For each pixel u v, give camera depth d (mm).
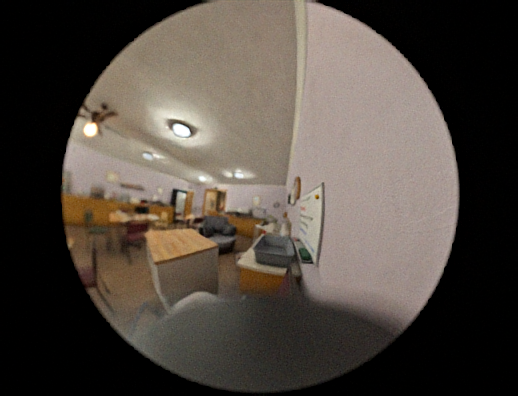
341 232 248
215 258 889
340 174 278
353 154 200
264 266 688
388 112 66
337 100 212
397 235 71
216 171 3247
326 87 249
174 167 2863
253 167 2734
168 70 321
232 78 558
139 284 518
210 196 7411
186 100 706
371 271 101
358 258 150
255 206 4757
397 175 79
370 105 100
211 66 417
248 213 4285
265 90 684
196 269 664
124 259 691
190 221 5051
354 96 134
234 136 1446
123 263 611
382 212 111
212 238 2275
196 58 315
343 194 260
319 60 202
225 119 1080
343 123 219
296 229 1127
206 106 844
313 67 282
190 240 883
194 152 1932
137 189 2429
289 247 924
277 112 944
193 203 5704
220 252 2116
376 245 111
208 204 7197
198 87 591
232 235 2757
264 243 1176
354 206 202
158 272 379
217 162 2498
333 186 330
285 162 2243
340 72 136
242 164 2575
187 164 2627
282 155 1944
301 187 1009
